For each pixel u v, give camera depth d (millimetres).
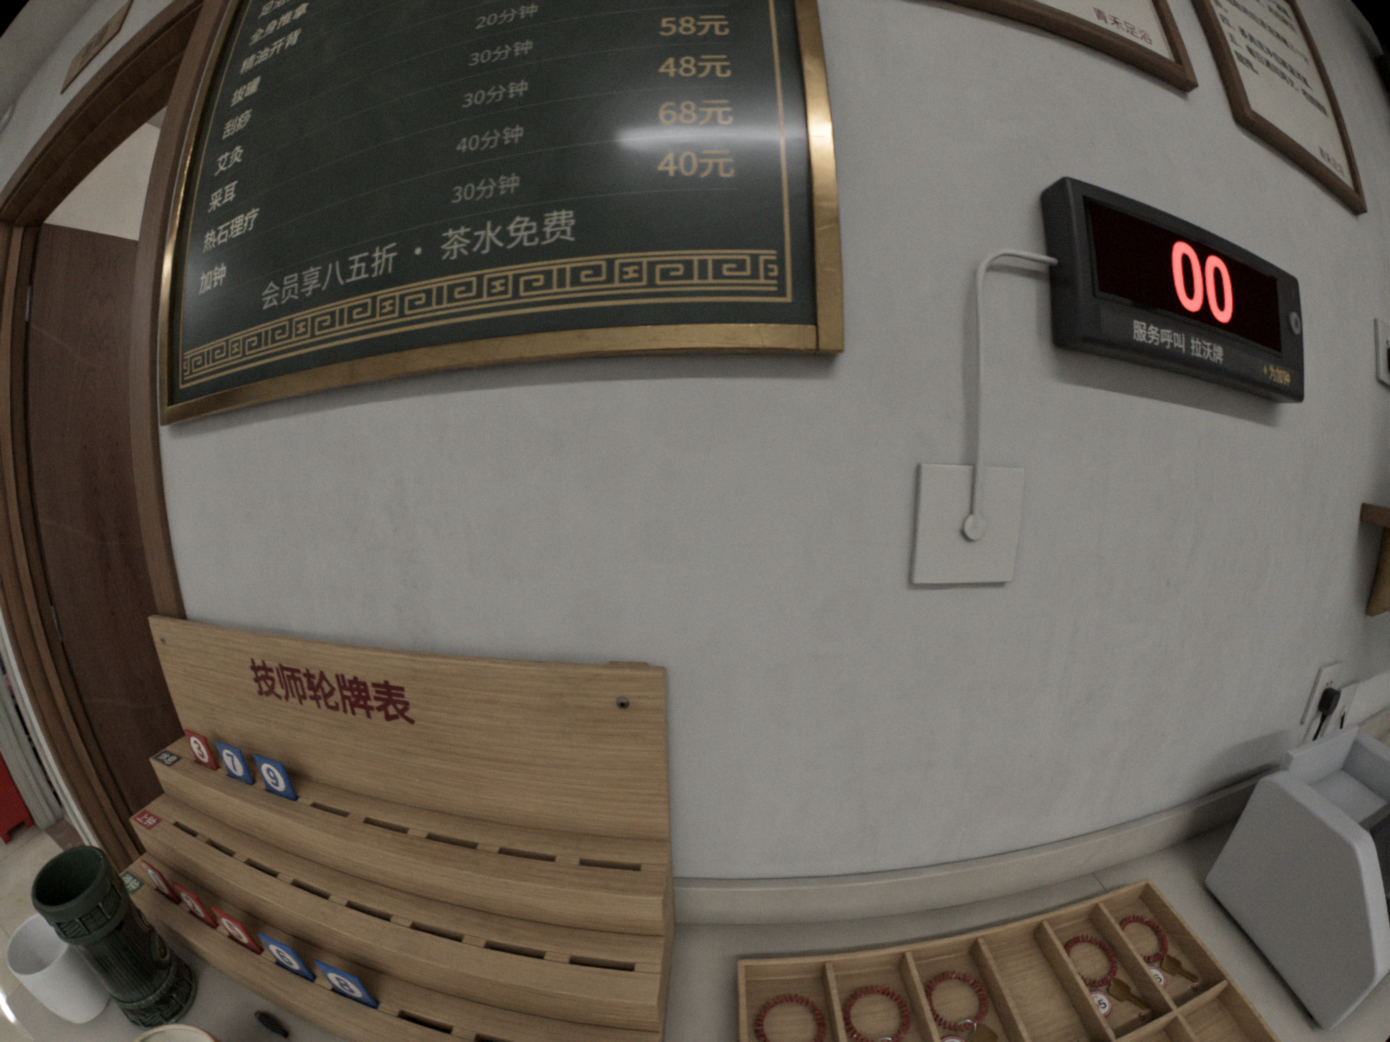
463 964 267
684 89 260
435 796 371
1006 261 282
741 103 261
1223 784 368
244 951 245
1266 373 240
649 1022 260
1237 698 342
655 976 276
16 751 733
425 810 374
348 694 354
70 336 556
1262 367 240
